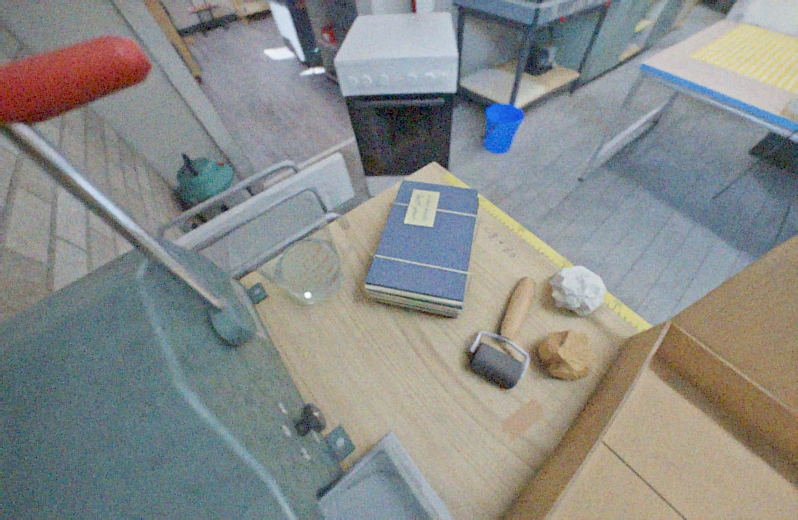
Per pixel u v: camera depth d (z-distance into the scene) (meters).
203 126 1.344
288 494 0.183
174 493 0.158
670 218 1.591
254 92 2.698
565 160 1.910
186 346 0.192
